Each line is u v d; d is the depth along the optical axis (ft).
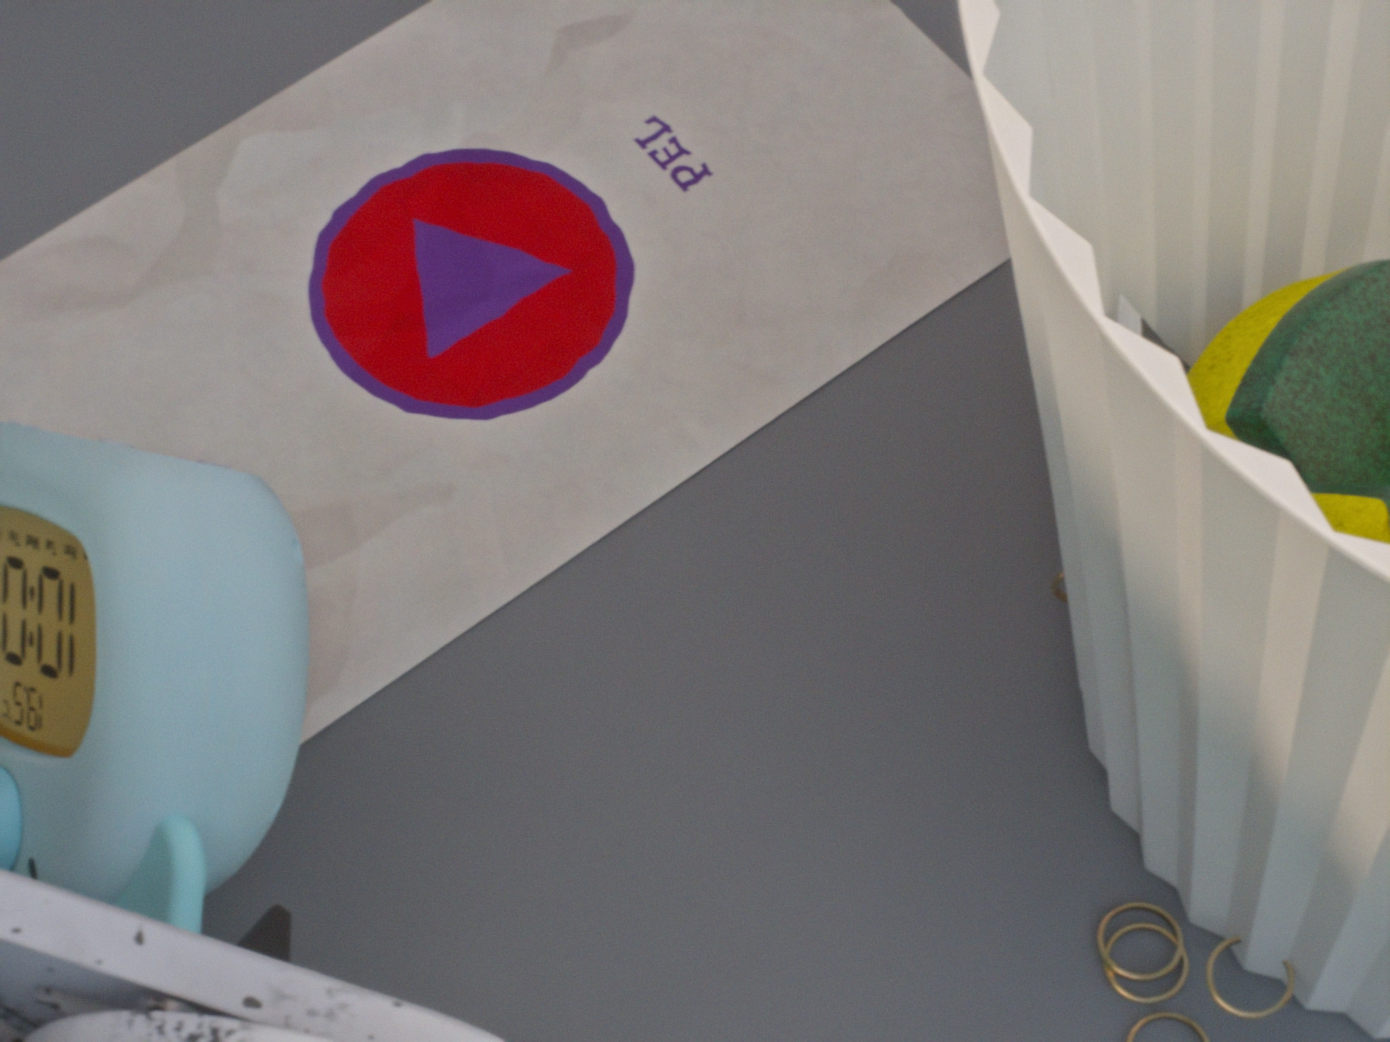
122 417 2.548
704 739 2.415
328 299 2.607
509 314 2.601
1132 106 2.146
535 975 2.318
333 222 2.645
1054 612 2.474
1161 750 2.112
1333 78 2.304
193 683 1.941
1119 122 2.150
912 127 2.701
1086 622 2.188
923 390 2.574
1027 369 2.585
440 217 2.649
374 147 2.684
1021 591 2.482
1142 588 1.876
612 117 2.702
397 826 2.376
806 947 2.332
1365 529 2.121
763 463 2.538
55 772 2.018
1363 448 2.279
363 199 2.657
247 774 1.979
